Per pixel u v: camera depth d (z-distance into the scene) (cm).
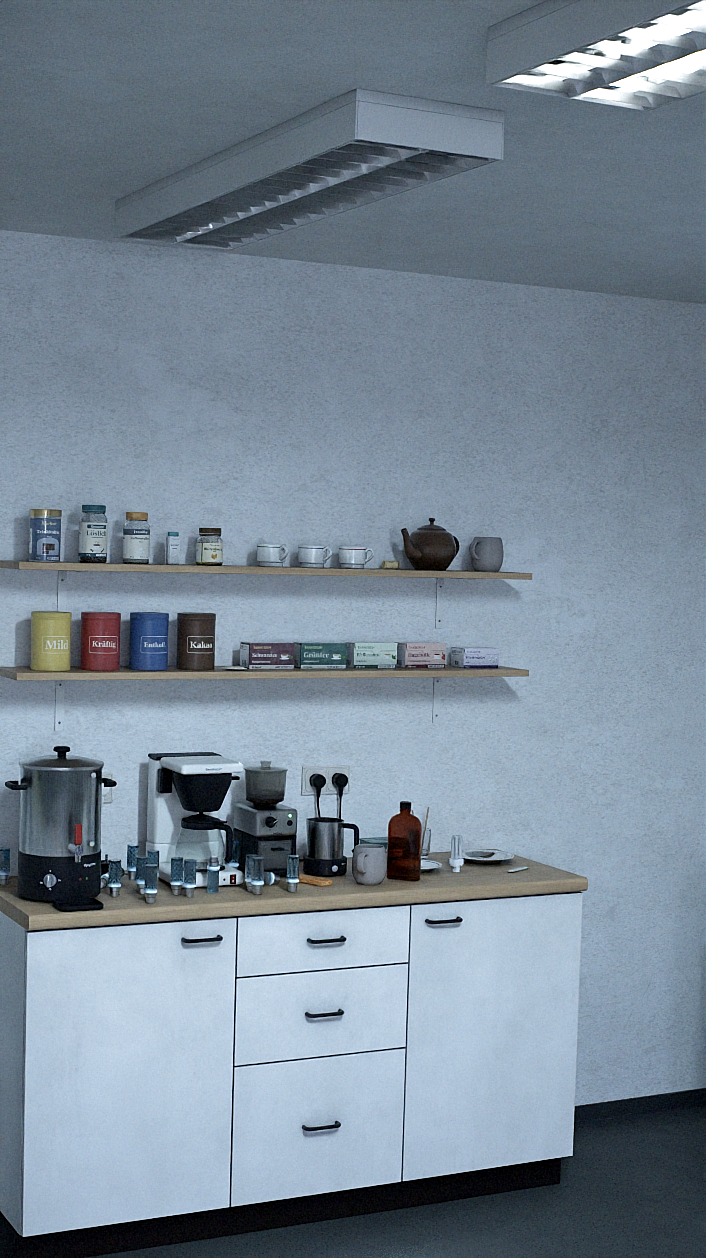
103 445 485.8
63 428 480.5
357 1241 468.5
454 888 485.1
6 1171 449.6
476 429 537.2
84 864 449.2
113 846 493.6
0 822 478.9
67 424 480.9
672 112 322.2
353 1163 477.9
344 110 315.9
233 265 499.5
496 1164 498.2
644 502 565.9
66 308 478.9
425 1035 485.5
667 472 569.2
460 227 447.2
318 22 272.8
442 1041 488.0
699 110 320.0
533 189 396.5
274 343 506.4
